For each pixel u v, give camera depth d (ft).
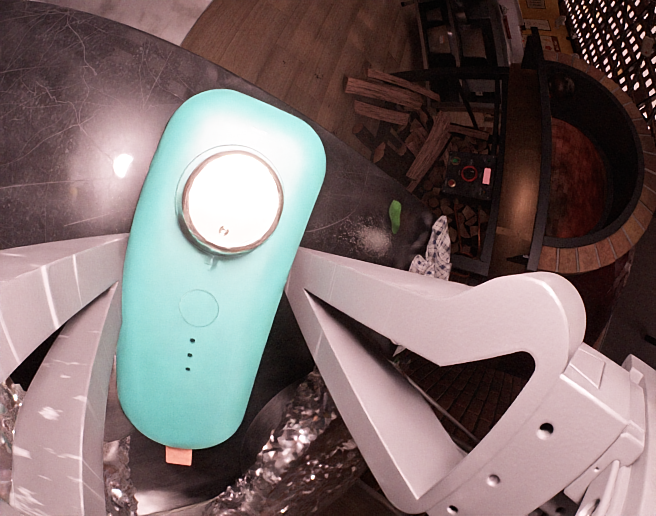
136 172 0.373
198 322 0.177
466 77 3.833
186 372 0.178
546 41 14.029
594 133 2.500
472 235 5.415
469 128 5.242
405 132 4.981
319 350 0.202
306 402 0.551
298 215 0.202
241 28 2.613
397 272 0.181
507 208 2.821
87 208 0.312
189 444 0.188
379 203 0.979
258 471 0.439
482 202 3.618
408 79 4.591
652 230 4.650
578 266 2.022
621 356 5.011
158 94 0.354
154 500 0.433
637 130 1.394
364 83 4.193
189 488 0.549
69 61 0.184
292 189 0.191
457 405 4.189
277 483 0.420
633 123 1.415
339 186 0.796
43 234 0.247
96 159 0.304
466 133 5.403
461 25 4.793
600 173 3.486
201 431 0.193
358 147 5.118
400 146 5.232
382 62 5.013
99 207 0.331
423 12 4.896
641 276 4.937
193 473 0.562
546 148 2.017
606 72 8.578
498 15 3.566
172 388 0.174
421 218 1.299
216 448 0.629
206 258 0.172
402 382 0.185
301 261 0.230
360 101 4.519
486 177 3.401
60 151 0.241
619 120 1.653
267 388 0.756
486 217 5.242
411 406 0.168
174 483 0.503
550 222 6.556
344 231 0.863
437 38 5.077
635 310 4.950
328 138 0.713
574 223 5.492
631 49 4.794
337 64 4.105
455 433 3.256
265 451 0.465
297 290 0.235
